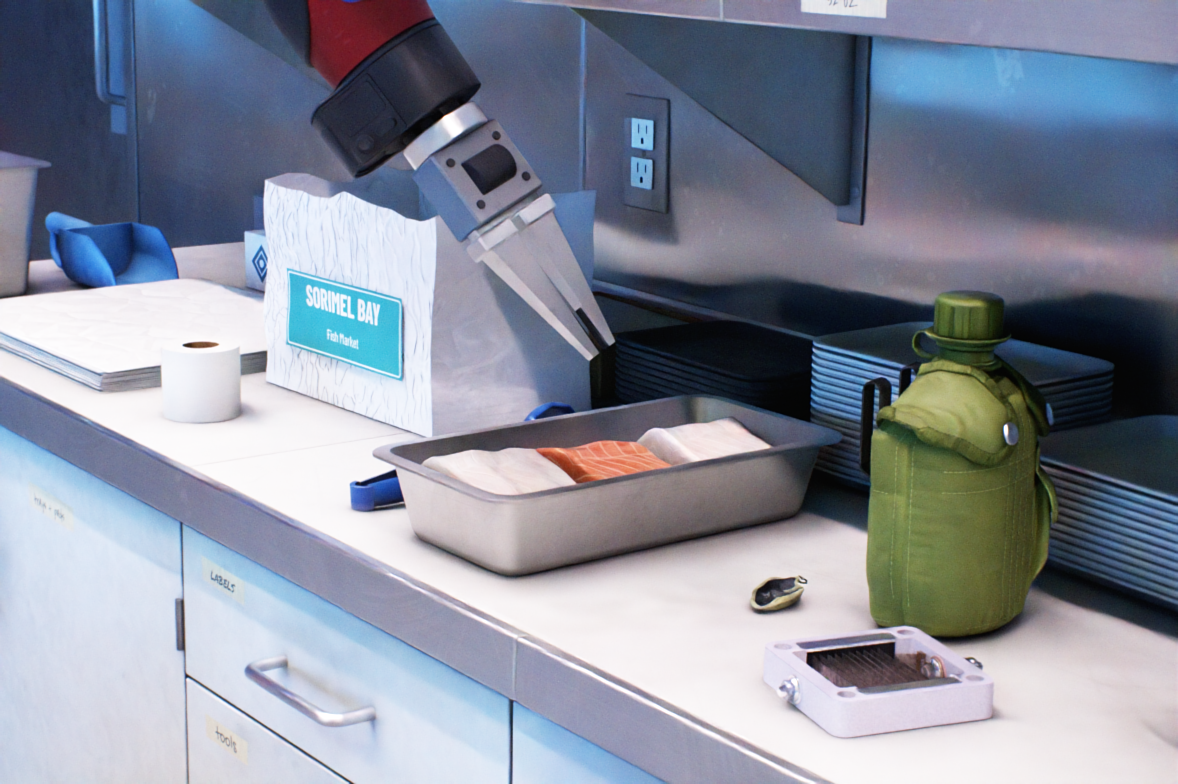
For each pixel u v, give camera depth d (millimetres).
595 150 2269
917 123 1890
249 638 1726
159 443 1842
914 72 1886
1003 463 1370
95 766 2014
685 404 1749
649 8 1493
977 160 1839
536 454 1589
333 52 1423
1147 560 1453
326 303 1965
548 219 1463
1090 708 1284
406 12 1424
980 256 1849
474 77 1444
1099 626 1426
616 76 2225
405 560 1539
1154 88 1681
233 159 2923
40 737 2118
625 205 2232
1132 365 1731
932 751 1217
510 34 2368
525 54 2350
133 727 1932
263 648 1708
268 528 1646
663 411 1736
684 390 1879
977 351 1379
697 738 1247
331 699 1627
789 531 1623
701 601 1463
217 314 2272
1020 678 1331
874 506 1383
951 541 1363
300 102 2758
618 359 1950
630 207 2233
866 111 1933
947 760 1205
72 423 1926
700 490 1579
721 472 1585
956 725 1255
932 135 1877
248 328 2205
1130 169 1709
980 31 1252
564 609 1442
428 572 1514
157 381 2047
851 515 1666
